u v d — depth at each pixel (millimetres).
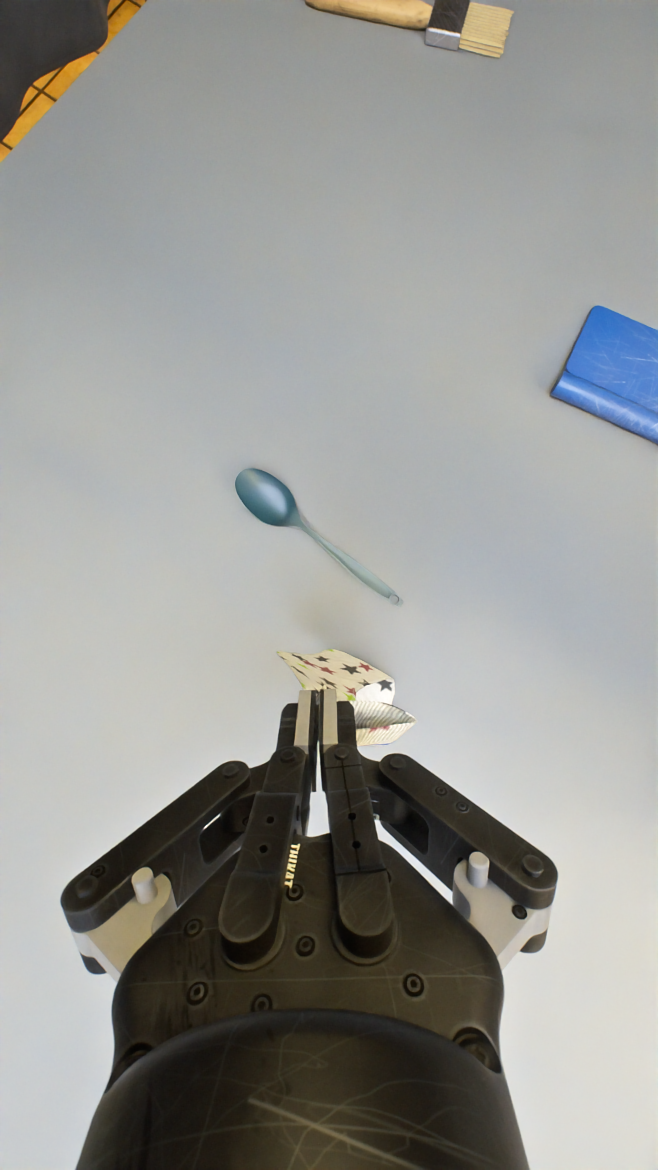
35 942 399
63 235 488
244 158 498
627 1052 384
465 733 418
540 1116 379
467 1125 68
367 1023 73
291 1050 69
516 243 482
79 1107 383
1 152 1395
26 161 500
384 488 449
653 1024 387
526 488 448
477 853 125
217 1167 59
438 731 419
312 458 454
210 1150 61
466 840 129
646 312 470
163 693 426
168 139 502
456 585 436
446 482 449
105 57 516
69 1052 388
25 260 484
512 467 451
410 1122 64
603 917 398
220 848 152
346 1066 67
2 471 455
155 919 121
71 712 424
